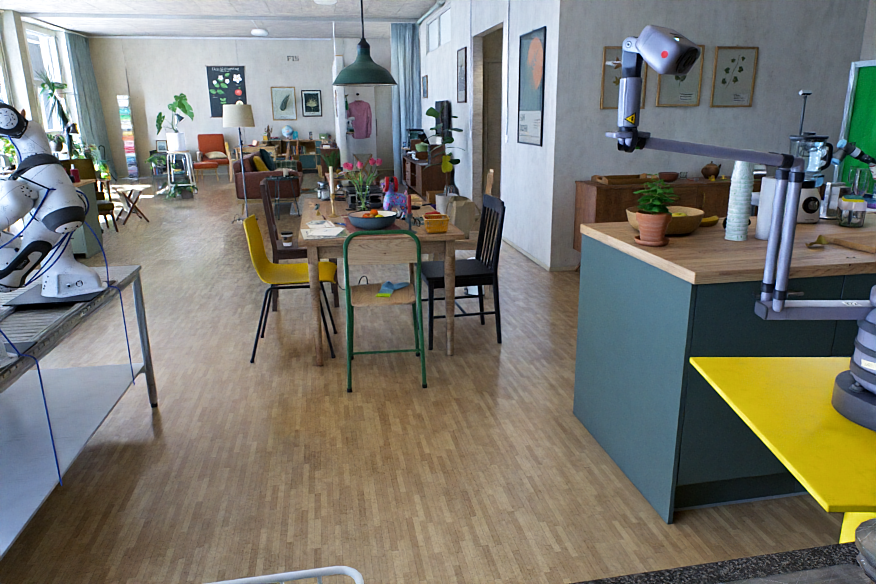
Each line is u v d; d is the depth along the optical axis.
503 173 6.945
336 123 14.084
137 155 14.558
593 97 5.337
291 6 10.282
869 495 0.881
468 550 2.087
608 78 5.305
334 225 3.789
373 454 2.678
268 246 6.876
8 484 2.080
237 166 8.922
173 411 3.084
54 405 2.643
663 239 2.376
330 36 14.397
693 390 2.077
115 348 3.923
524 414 3.017
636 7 5.203
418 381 3.398
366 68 3.887
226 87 14.510
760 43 5.481
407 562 2.034
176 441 2.801
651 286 2.215
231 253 6.551
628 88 0.982
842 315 1.076
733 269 1.968
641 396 2.336
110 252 6.659
